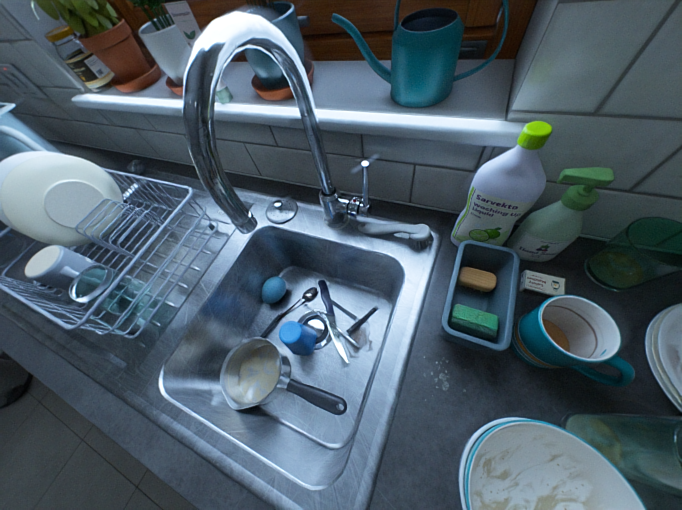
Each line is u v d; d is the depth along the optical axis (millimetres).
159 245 571
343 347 573
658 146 291
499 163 307
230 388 526
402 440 335
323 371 555
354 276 610
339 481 324
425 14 341
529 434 275
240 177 675
